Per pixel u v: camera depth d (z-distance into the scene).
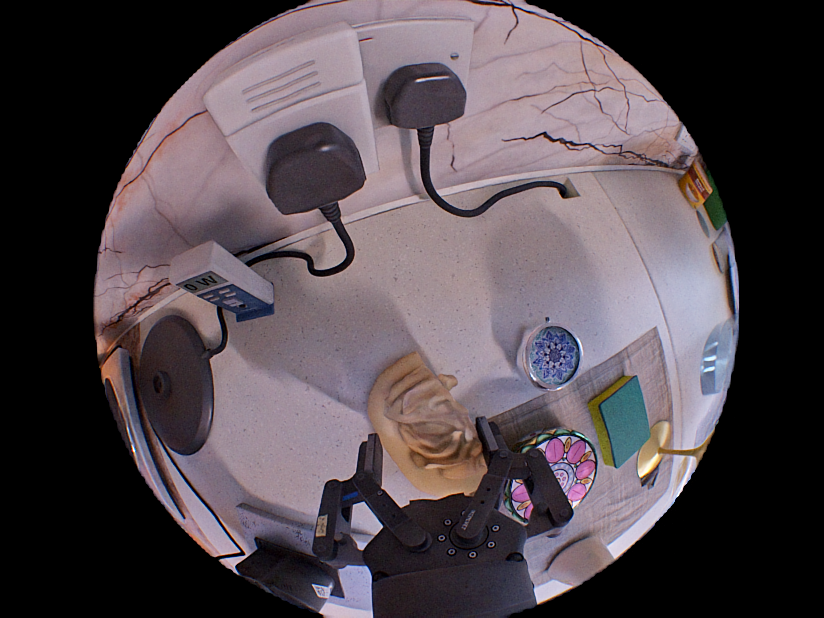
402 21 0.085
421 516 0.116
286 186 0.109
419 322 0.245
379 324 0.245
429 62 0.120
